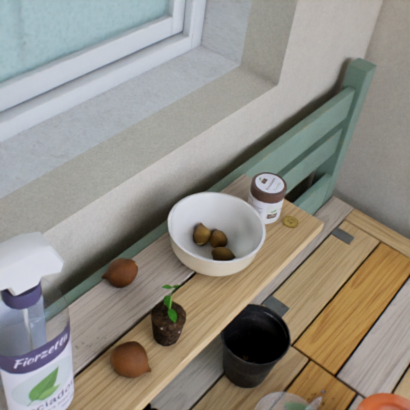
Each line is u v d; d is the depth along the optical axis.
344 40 1.155
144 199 0.847
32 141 0.823
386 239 1.341
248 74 1.027
